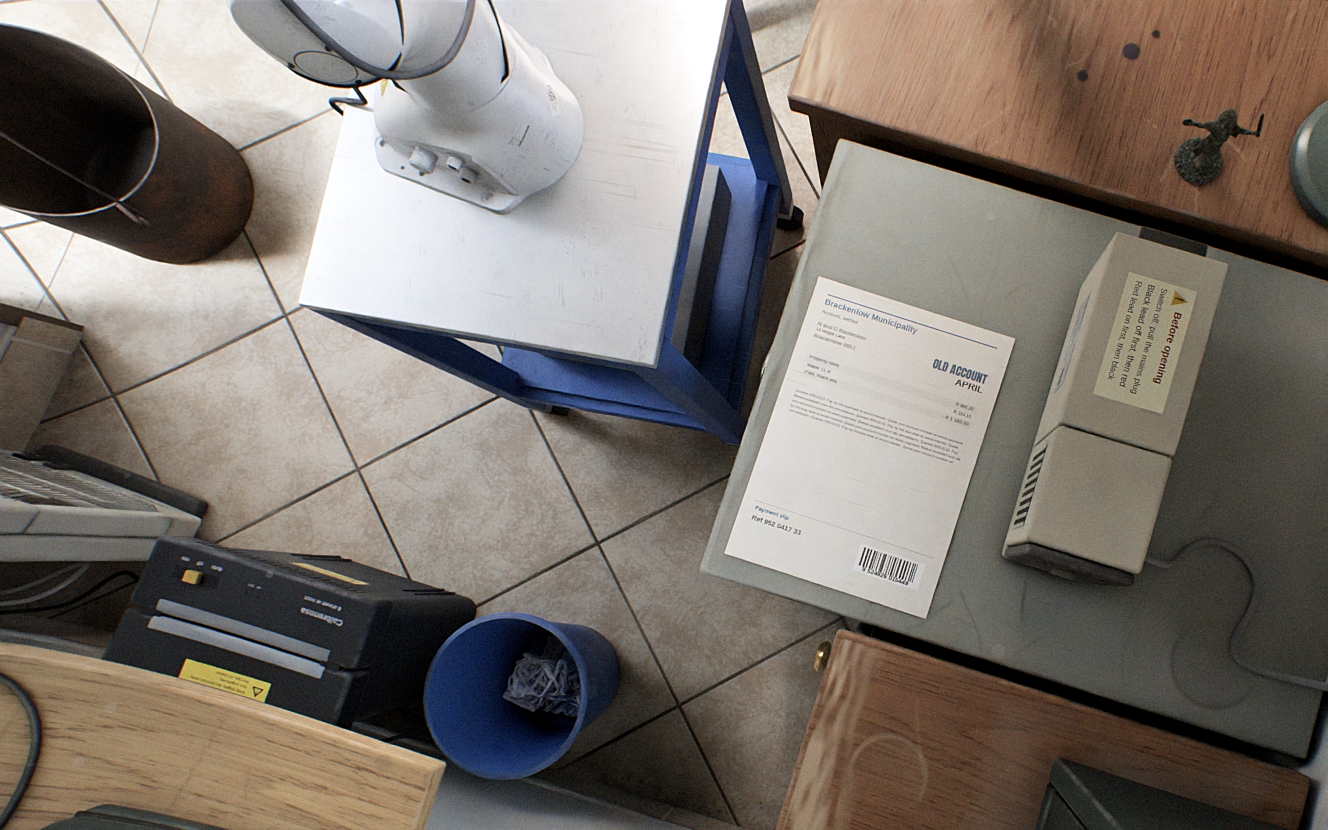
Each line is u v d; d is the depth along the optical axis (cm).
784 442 88.2
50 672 63.8
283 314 163.8
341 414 161.9
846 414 88.5
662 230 94.7
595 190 95.1
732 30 101.8
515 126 86.2
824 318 89.4
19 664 63.9
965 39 90.2
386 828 62.7
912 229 90.5
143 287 164.1
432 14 67.1
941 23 90.4
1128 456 73.9
